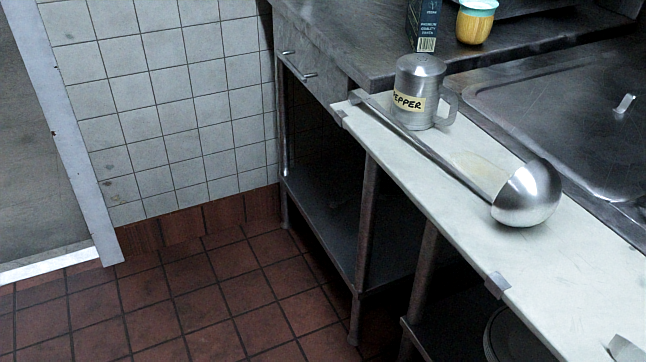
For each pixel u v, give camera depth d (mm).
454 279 1686
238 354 1455
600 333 485
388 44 998
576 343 476
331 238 1479
